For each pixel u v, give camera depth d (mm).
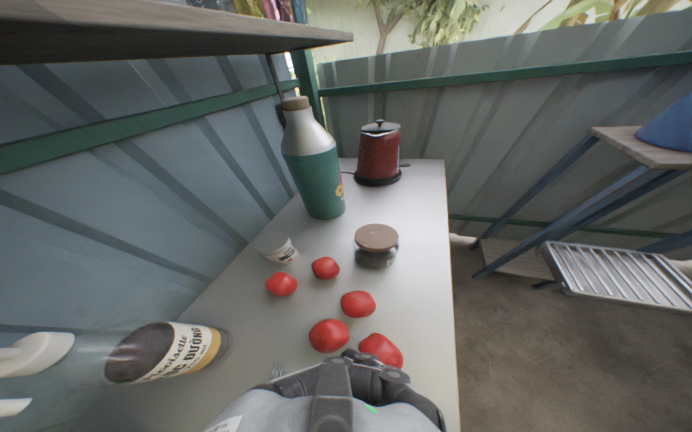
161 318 449
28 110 241
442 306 340
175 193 436
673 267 557
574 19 1937
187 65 385
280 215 607
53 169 267
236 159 543
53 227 290
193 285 530
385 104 737
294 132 350
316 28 360
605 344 826
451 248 1303
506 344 865
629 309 915
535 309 961
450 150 823
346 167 824
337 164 428
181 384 295
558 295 999
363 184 686
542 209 962
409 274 396
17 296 263
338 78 699
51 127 258
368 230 361
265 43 325
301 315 356
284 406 80
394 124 549
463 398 749
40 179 259
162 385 297
